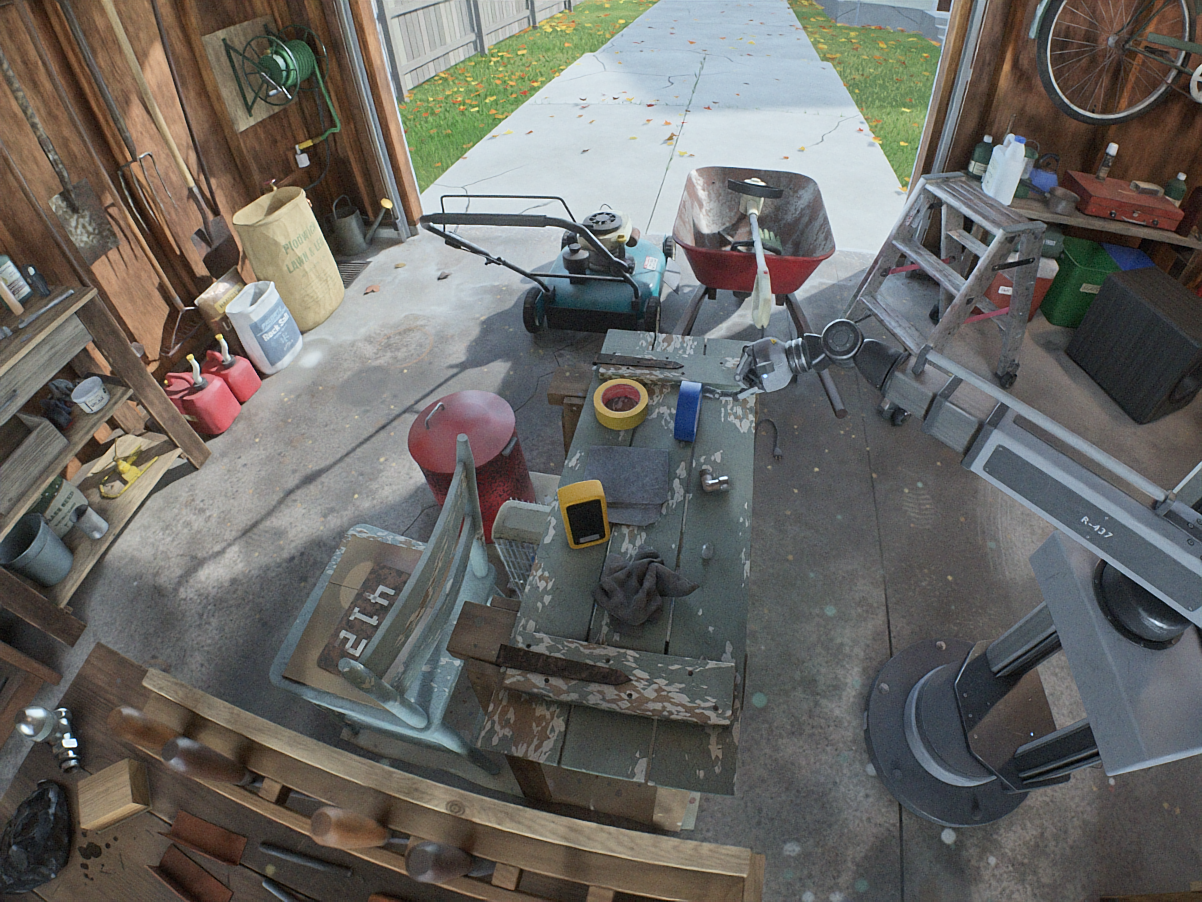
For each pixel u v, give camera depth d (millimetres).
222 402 1970
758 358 924
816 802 1084
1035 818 981
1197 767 971
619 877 321
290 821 337
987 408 715
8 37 1217
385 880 410
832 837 1023
